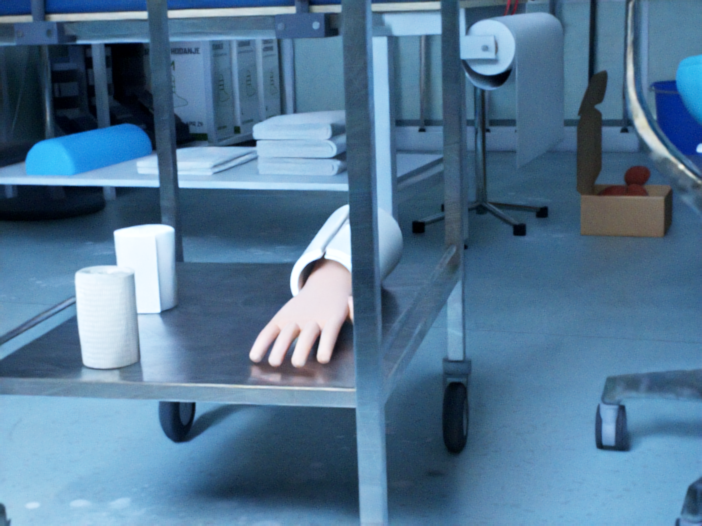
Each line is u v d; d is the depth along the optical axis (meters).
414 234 3.456
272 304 1.588
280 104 5.725
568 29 5.207
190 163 2.989
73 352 1.402
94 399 2.119
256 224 3.698
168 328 1.490
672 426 1.888
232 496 1.684
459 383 1.803
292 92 5.621
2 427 1.995
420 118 5.331
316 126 2.872
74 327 1.511
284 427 1.946
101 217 3.918
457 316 1.796
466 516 1.592
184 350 1.394
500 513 1.598
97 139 3.186
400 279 1.700
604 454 1.785
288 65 5.597
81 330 1.339
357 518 1.599
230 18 2.706
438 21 2.549
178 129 4.872
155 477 1.761
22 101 4.450
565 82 5.257
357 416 1.216
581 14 5.177
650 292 2.710
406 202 3.987
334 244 1.491
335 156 2.908
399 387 2.122
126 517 1.628
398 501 1.647
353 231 1.177
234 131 5.243
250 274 1.764
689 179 1.519
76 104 4.401
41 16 2.789
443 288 1.639
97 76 4.150
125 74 4.756
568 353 2.283
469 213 3.749
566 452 1.798
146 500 1.681
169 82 1.825
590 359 2.241
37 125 4.540
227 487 1.716
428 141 5.255
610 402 1.761
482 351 2.315
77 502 1.682
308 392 1.247
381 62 2.609
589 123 3.408
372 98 1.159
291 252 3.275
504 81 2.791
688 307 2.574
